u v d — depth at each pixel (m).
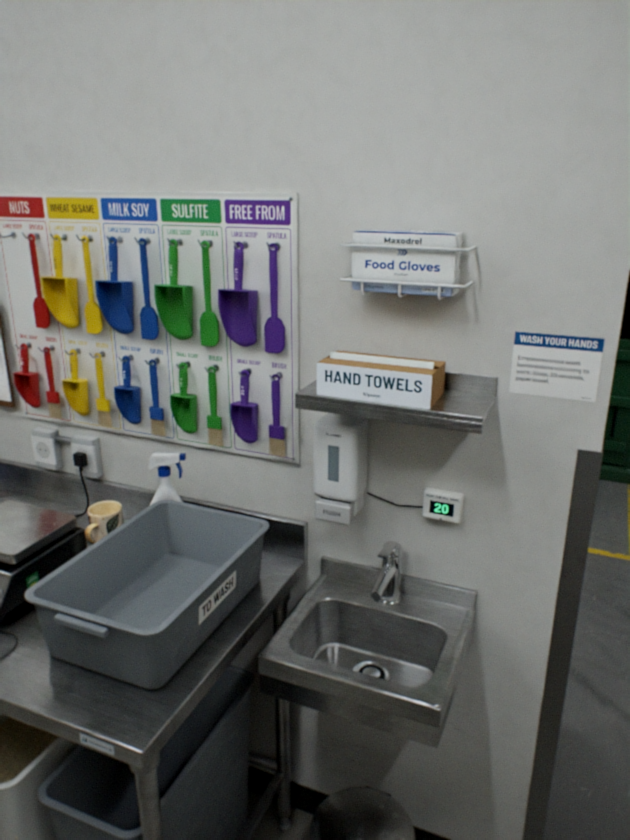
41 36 1.583
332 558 1.715
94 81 1.565
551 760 1.647
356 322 1.494
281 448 1.634
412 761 1.824
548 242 1.289
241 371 1.611
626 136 1.186
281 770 1.909
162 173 1.570
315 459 1.540
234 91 1.441
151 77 1.506
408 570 1.641
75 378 1.815
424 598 1.631
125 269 1.681
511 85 1.232
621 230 1.234
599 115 1.192
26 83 1.640
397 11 1.268
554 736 1.622
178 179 1.558
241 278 1.516
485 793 1.759
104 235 1.674
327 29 1.327
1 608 1.456
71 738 1.208
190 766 1.478
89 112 1.596
